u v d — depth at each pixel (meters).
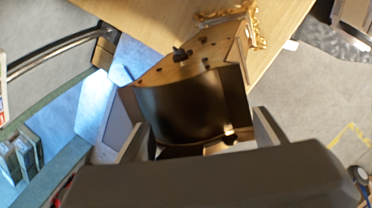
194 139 0.141
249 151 0.074
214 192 0.061
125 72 0.984
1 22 0.409
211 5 0.375
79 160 1.867
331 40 0.927
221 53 0.156
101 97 1.724
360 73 1.084
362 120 1.208
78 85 1.747
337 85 1.174
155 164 0.076
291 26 0.352
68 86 1.033
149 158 0.127
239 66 0.123
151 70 0.174
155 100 0.135
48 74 0.809
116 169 0.076
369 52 0.855
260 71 0.408
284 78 1.264
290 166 0.063
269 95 1.341
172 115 0.136
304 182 0.056
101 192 0.066
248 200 0.056
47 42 0.688
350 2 0.458
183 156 0.133
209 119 0.136
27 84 0.692
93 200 0.063
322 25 0.910
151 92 0.133
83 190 0.068
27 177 2.395
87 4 0.435
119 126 1.815
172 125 0.140
